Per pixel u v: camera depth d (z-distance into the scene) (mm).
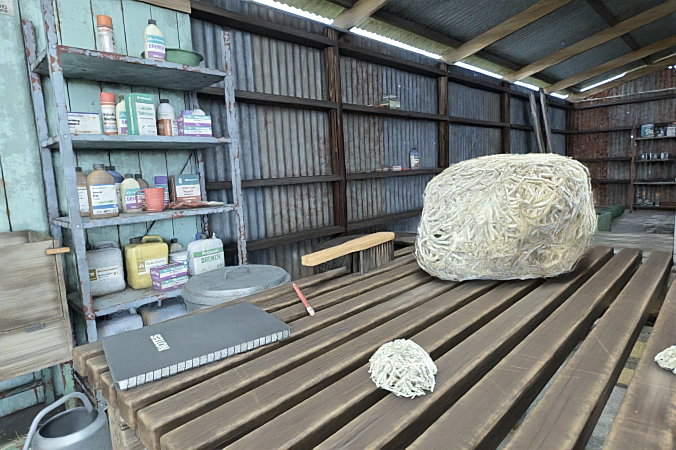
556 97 7446
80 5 1963
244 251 2191
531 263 682
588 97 8224
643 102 7616
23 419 1817
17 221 1830
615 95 7908
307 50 3268
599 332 497
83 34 1978
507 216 646
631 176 7285
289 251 3217
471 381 429
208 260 2109
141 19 2167
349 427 338
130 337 527
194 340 506
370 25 3793
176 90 2323
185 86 2241
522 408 384
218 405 399
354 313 627
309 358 486
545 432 320
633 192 7894
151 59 1794
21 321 1383
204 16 2530
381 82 3948
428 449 307
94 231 2057
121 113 1835
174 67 1869
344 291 718
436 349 483
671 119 7365
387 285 741
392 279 791
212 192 2712
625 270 768
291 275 3243
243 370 446
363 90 3788
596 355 439
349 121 3672
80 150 1994
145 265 1986
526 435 317
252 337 506
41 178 1886
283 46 3074
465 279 721
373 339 510
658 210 7486
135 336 529
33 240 1735
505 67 5635
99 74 1901
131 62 1736
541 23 4659
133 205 1980
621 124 7899
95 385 472
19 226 1836
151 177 2247
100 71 1851
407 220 4406
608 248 948
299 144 3265
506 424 356
